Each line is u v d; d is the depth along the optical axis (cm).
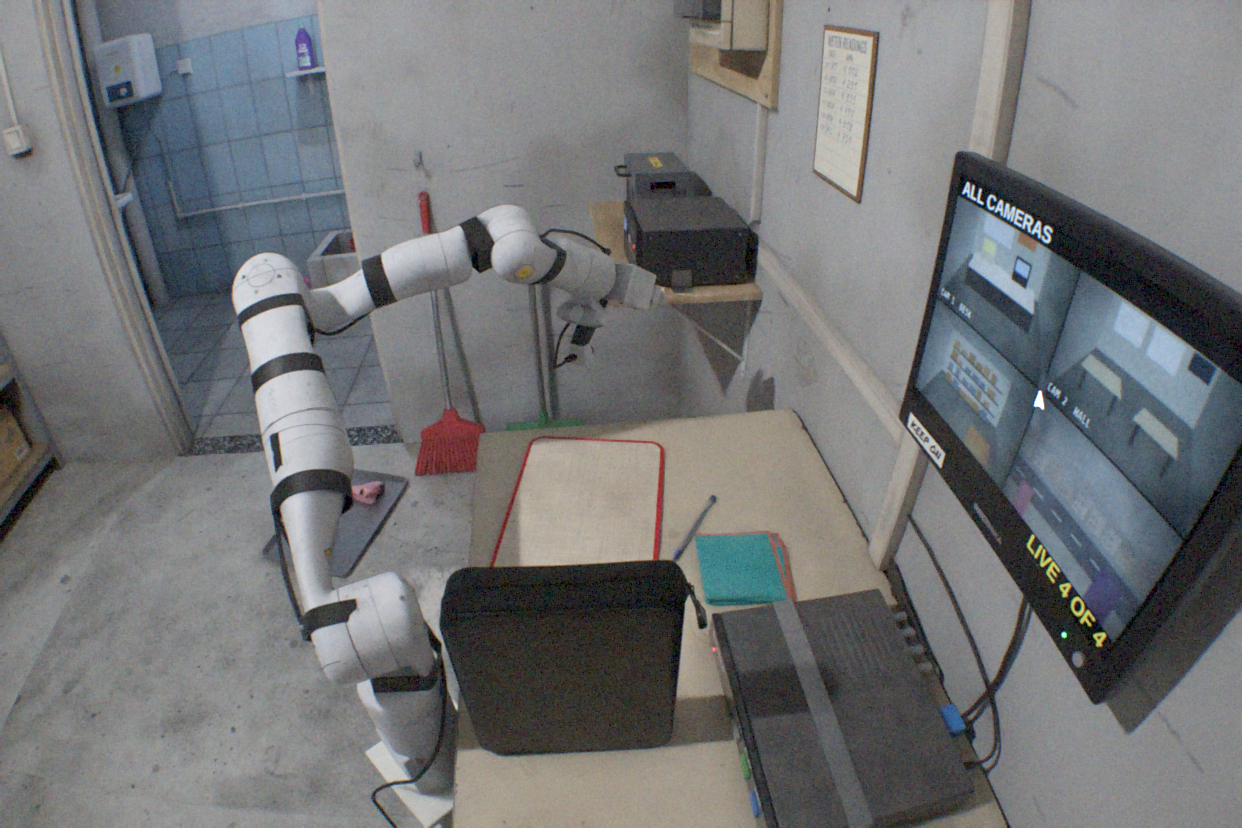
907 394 60.0
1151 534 30.0
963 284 48.8
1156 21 30.7
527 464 99.5
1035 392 40.8
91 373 196.9
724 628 68.6
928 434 56.3
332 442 62.4
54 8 135.3
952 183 48.6
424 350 208.8
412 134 170.9
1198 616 31.9
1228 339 24.3
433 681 58.4
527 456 101.2
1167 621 28.7
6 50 133.1
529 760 59.9
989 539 47.1
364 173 175.1
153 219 325.9
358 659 52.4
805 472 97.0
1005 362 44.1
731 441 104.0
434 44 158.0
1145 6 31.2
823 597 71.3
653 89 171.4
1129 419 31.8
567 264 85.9
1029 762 48.7
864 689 60.5
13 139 144.9
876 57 69.9
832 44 80.3
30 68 138.2
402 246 76.8
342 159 173.7
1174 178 32.4
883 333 78.3
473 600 48.0
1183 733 31.6
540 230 191.1
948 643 64.8
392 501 198.3
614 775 58.5
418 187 179.5
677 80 170.5
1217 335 25.0
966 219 47.2
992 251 44.4
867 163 77.2
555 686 53.3
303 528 57.0
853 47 74.6
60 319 183.8
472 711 55.1
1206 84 28.1
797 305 102.6
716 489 94.5
